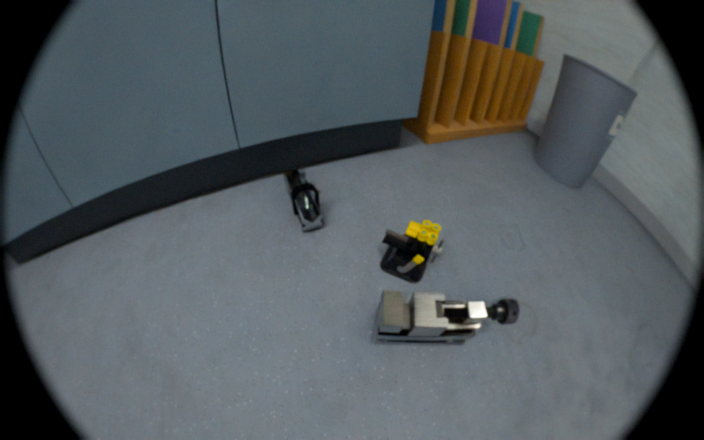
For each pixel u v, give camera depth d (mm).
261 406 256
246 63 367
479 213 547
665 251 447
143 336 294
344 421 252
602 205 612
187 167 496
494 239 490
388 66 488
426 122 739
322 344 332
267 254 444
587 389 234
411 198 573
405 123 840
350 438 234
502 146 821
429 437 232
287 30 356
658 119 395
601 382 233
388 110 572
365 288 405
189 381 262
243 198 551
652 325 277
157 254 418
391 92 539
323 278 415
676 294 313
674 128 338
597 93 439
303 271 423
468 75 707
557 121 615
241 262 426
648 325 282
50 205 284
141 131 343
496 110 833
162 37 261
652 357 222
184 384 256
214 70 348
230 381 275
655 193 480
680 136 321
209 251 438
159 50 273
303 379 292
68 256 367
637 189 559
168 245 437
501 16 577
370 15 390
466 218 533
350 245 469
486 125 854
